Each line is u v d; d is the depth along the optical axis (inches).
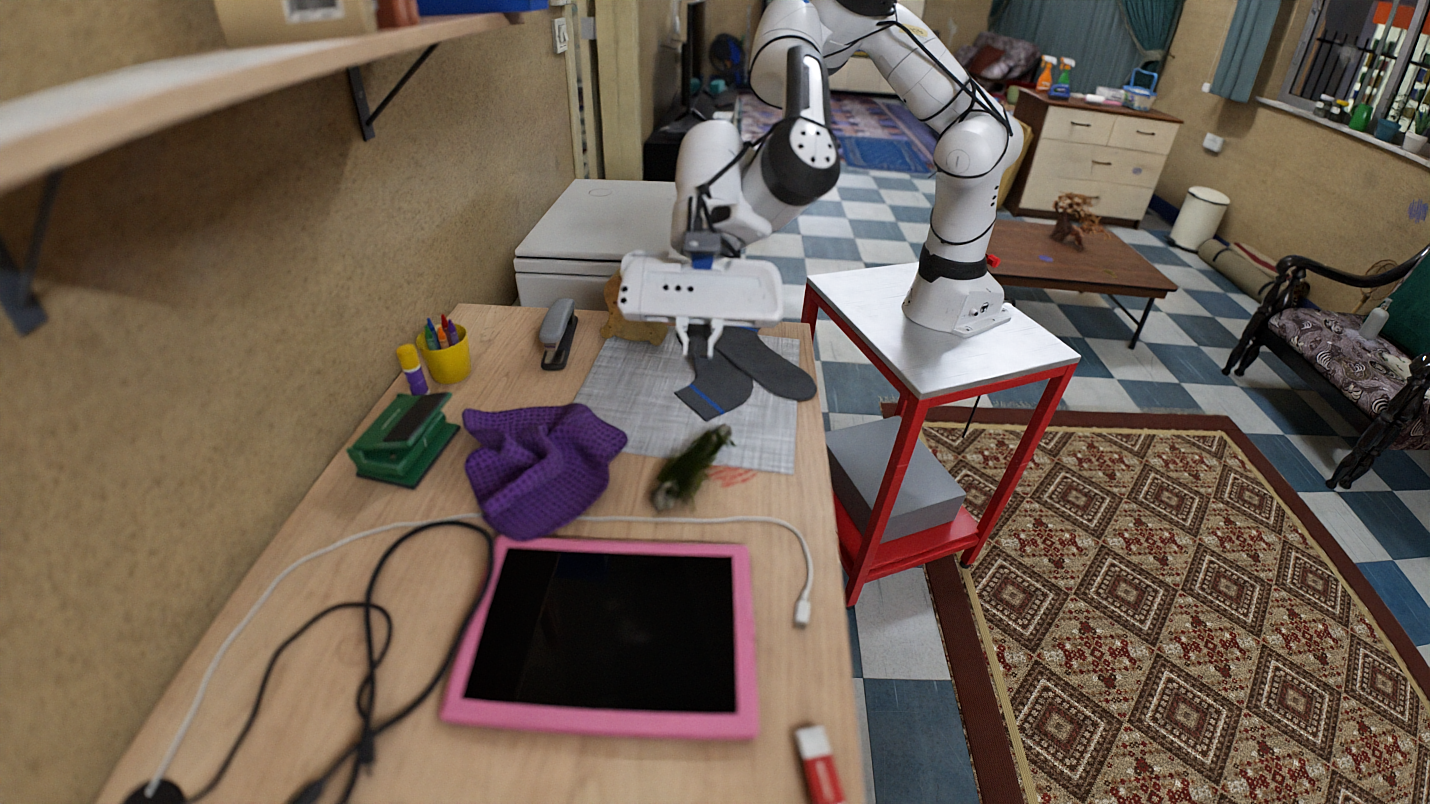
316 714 16.44
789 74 28.14
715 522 23.90
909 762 39.81
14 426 12.34
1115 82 160.66
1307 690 40.69
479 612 19.39
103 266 14.94
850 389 78.51
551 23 53.44
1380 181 80.73
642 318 27.52
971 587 52.59
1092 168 126.69
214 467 19.82
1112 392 78.52
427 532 22.93
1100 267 84.33
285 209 22.89
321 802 14.27
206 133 18.32
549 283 41.49
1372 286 69.52
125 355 15.93
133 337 16.20
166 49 16.07
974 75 208.25
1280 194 104.74
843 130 204.03
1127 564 54.01
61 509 13.70
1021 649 47.08
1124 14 154.95
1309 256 97.49
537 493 24.77
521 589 20.25
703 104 138.81
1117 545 56.08
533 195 53.50
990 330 41.50
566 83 60.07
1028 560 55.03
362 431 27.81
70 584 13.82
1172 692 42.50
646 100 109.14
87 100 9.32
